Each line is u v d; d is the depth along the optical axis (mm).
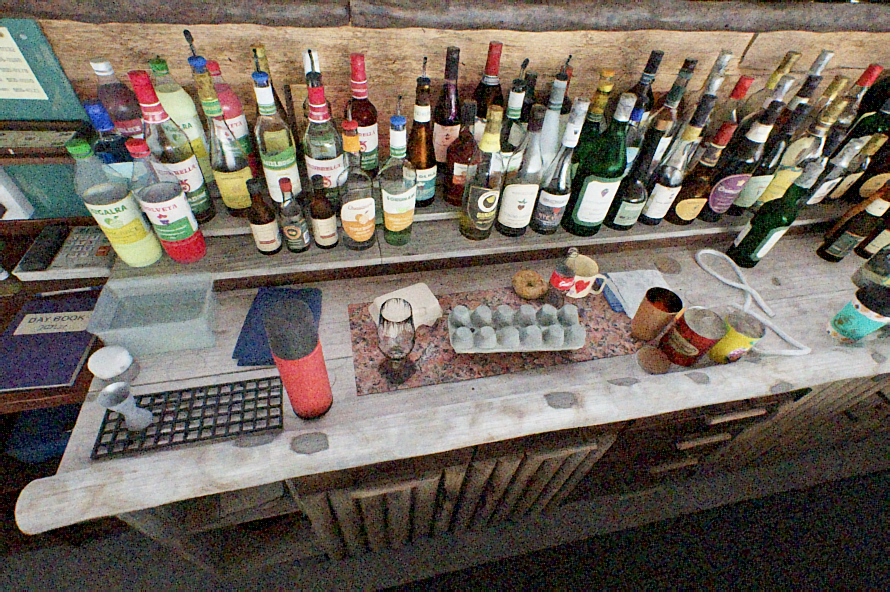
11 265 1047
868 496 1756
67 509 636
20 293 992
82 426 757
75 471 671
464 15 777
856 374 953
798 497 1728
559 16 810
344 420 803
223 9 697
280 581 1401
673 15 862
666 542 1572
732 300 1110
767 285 1161
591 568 1495
